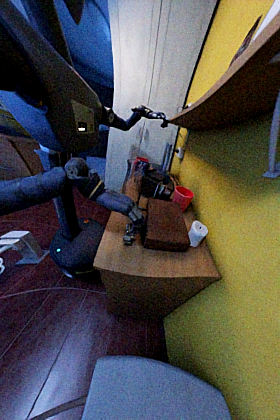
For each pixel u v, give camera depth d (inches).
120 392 10.01
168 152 29.91
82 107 15.19
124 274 10.89
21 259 32.63
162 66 33.31
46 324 24.68
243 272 10.23
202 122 17.50
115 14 30.96
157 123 42.57
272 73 7.58
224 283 11.76
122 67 33.77
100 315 25.73
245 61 6.83
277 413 9.81
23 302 26.86
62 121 13.51
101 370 10.28
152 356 23.72
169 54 32.46
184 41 31.79
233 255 11.24
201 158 23.81
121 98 37.68
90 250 31.29
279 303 8.75
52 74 12.32
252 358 10.33
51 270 31.28
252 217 10.11
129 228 15.49
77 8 14.62
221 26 26.07
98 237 36.40
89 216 57.37
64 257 26.58
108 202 10.92
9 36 10.21
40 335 23.97
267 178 9.73
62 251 27.77
